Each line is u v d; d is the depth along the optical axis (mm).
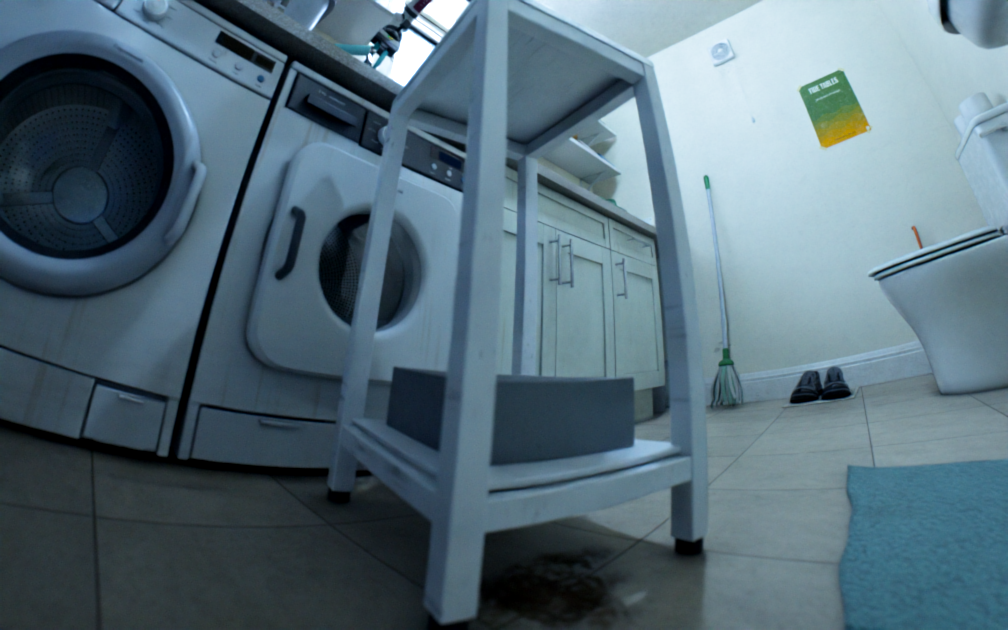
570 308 1261
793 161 1903
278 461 531
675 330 488
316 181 814
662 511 435
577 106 908
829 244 1553
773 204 1884
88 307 461
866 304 1277
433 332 835
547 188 1436
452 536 238
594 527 409
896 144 1484
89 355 428
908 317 796
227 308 619
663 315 2013
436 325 849
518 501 277
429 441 422
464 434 299
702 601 201
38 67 521
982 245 659
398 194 943
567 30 705
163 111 653
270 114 873
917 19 1326
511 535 396
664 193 614
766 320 1604
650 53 3027
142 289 534
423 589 255
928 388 727
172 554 221
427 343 811
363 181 893
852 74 1817
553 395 424
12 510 179
